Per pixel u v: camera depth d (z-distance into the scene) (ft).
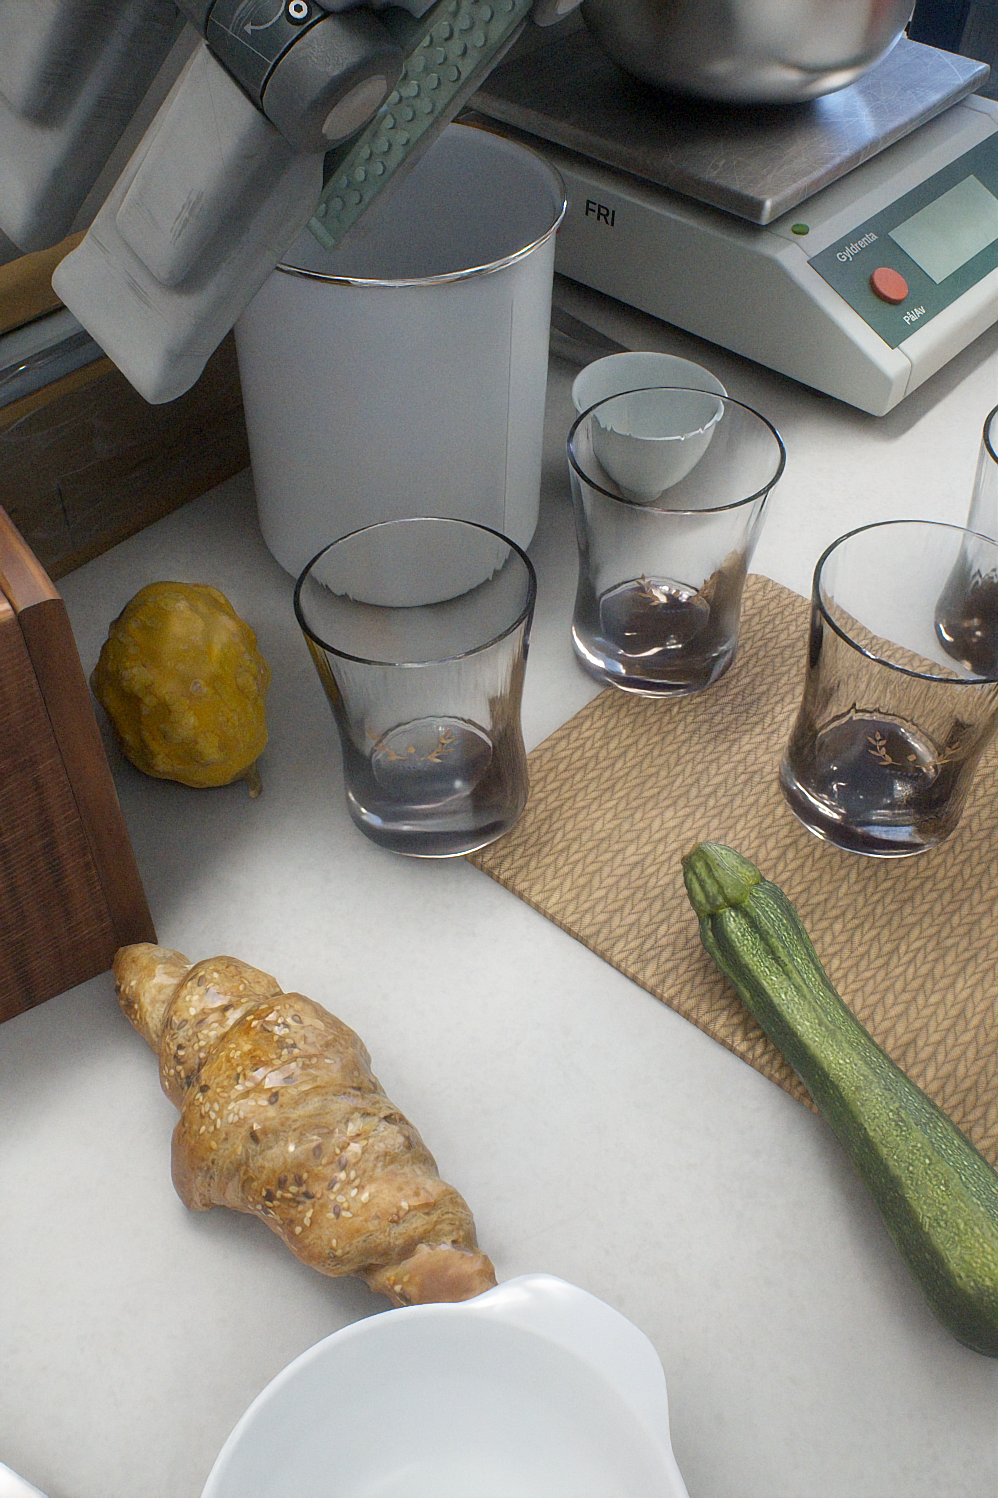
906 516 2.100
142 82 0.714
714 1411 1.230
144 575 1.968
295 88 0.599
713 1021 1.482
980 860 1.638
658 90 2.415
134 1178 1.364
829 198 2.298
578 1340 1.081
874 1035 1.475
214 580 1.965
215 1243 1.322
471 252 1.905
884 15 2.191
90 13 0.671
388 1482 1.164
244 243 0.702
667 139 2.285
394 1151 1.266
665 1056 1.469
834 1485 1.192
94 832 1.367
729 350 2.401
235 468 2.123
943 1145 1.276
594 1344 1.080
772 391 2.319
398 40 0.619
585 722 1.775
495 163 1.791
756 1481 1.193
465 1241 1.247
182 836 1.653
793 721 1.785
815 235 2.220
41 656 1.187
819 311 2.164
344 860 1.634
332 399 1.650
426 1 0.600
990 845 1.654
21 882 1.352
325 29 0.592
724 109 2.369
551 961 1.546
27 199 0.757
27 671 1.189
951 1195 1.239
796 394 2.314
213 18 0.603
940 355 2.257
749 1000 1.438
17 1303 1.280
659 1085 1.446
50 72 0.691
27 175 0.749
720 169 2.216
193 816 1.674
